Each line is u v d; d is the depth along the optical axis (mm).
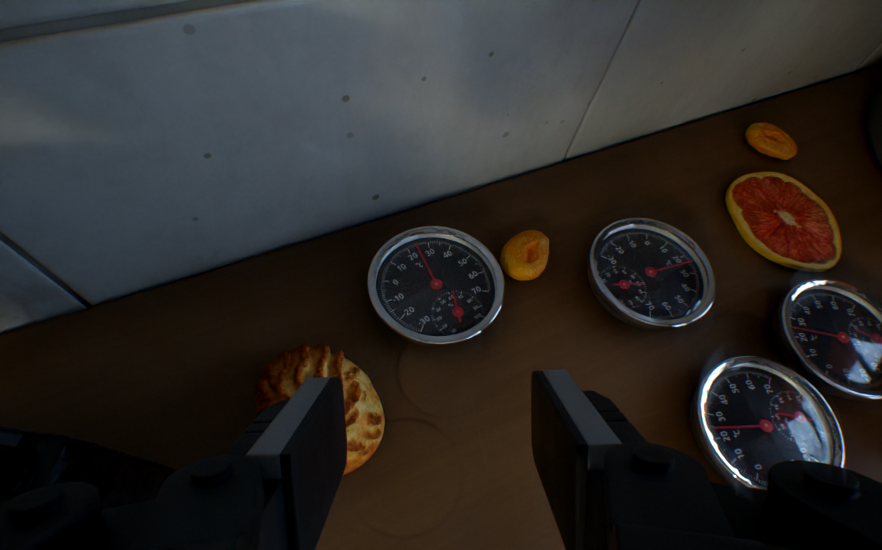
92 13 149
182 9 160
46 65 155
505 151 305
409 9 193
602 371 268
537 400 102
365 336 264
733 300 299
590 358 271
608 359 272
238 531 53
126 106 177
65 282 240
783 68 369
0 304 234
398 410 247
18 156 176
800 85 408
